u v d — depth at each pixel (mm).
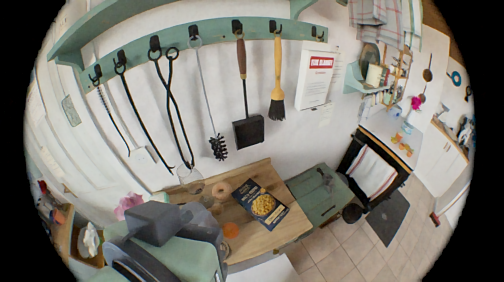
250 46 347
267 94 464
